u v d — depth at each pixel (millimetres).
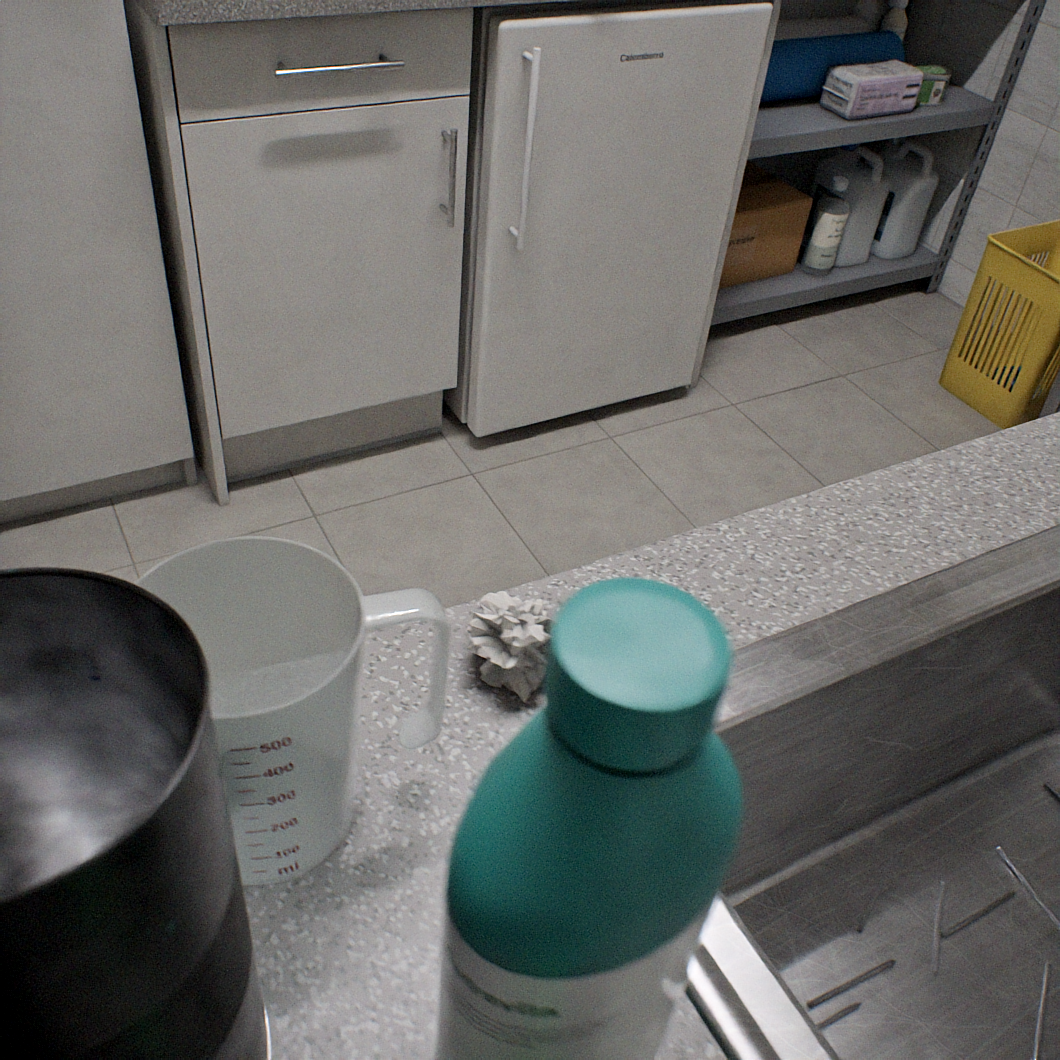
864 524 643
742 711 519
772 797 583
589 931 231
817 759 585
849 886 642
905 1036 575
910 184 2665
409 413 2144
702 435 2280
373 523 1973
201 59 1475
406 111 1671
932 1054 568
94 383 1762
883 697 582
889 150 2732
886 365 2572
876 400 2446
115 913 236
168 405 1856
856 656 554
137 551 1864
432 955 414
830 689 545
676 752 214
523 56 1663
